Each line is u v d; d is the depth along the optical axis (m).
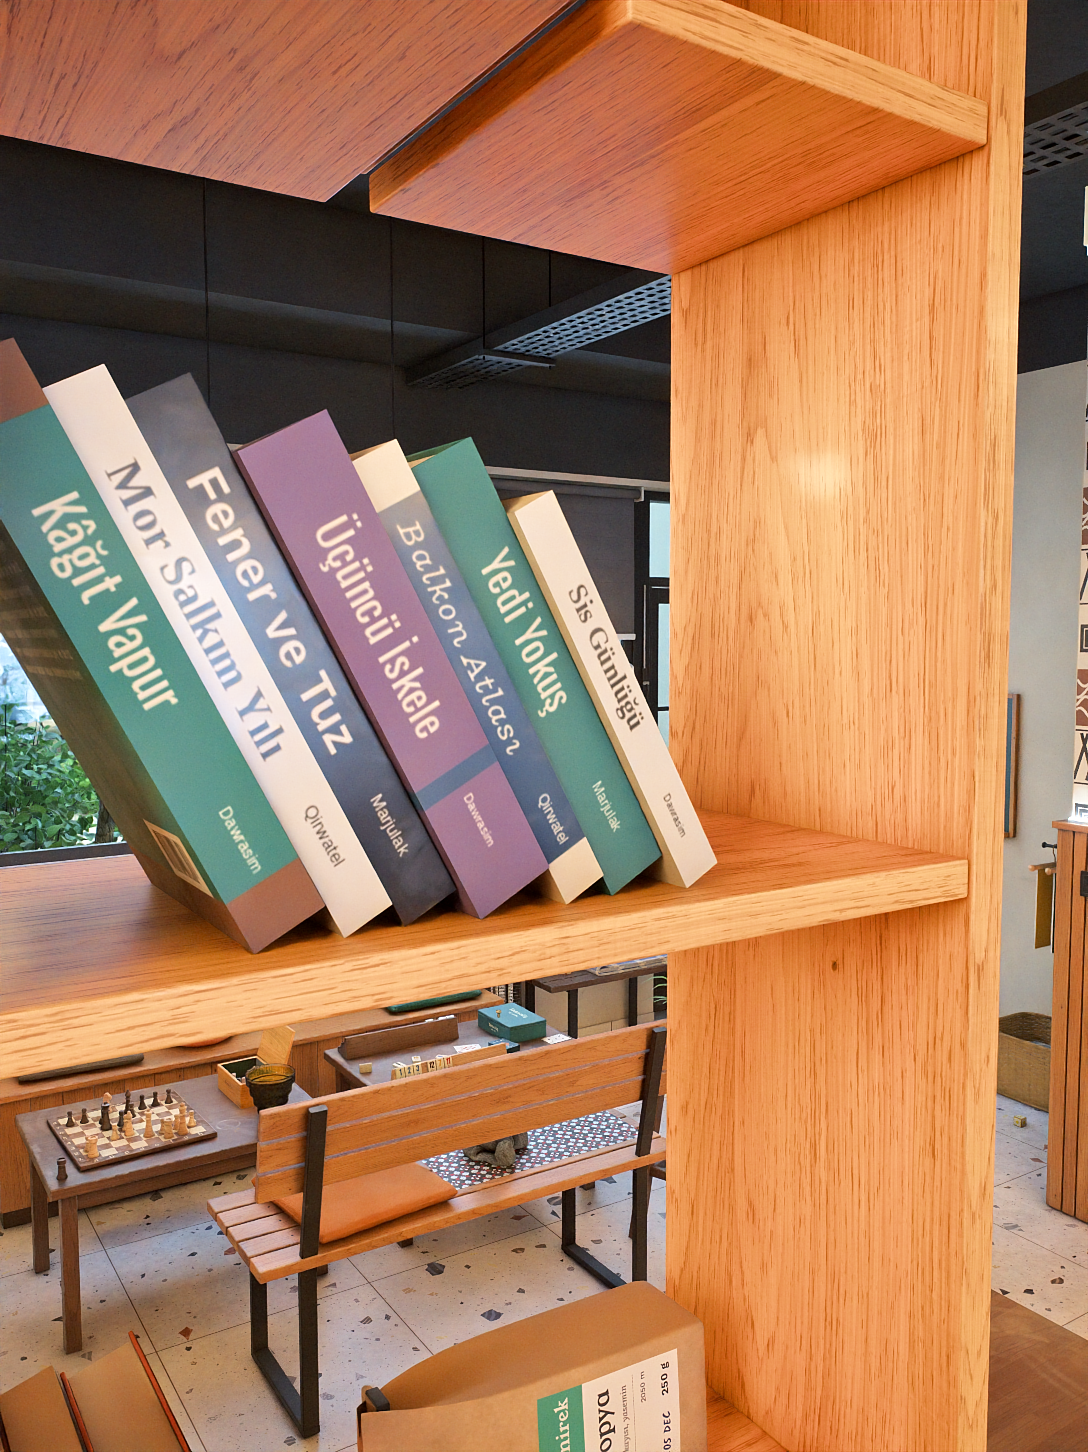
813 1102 0.673
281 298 3.736
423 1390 0.621
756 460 0.689
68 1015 0.350
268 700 0.404
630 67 0.473
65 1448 0.449
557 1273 3.389
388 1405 0.597
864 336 0.617
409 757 0.431
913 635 0.598
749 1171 0.722
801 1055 0.679
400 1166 3.003
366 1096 2.663
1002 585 0.571
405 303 3.968
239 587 0.399
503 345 3.968
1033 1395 1.696
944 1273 0.599
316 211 3.780
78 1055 0.352
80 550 0.365
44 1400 0.478
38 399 0.356
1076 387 4.701
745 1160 0.725
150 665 0.379
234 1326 3.133
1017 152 0.557
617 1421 0.636
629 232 0.666
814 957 0.667
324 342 4.238
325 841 0.419
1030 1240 3.567
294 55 0.462
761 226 0.656
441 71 0.475
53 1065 0.349
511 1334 0.660
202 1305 3.232
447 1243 3.558
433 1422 0.595
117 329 4.042
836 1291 0.664
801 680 0.666
